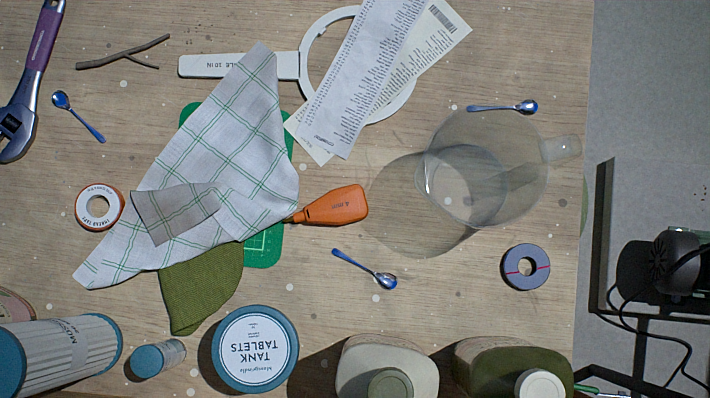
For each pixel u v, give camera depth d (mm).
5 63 867
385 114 857
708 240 1515
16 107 847
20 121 845
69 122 860
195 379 827
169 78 867
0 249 841
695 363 1686
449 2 883
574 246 851
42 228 845
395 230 850
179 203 827
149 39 873
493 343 734
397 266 845
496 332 838
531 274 842
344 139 856
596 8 1782
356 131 852
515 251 839
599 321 1694
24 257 841
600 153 1741
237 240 829
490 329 838
